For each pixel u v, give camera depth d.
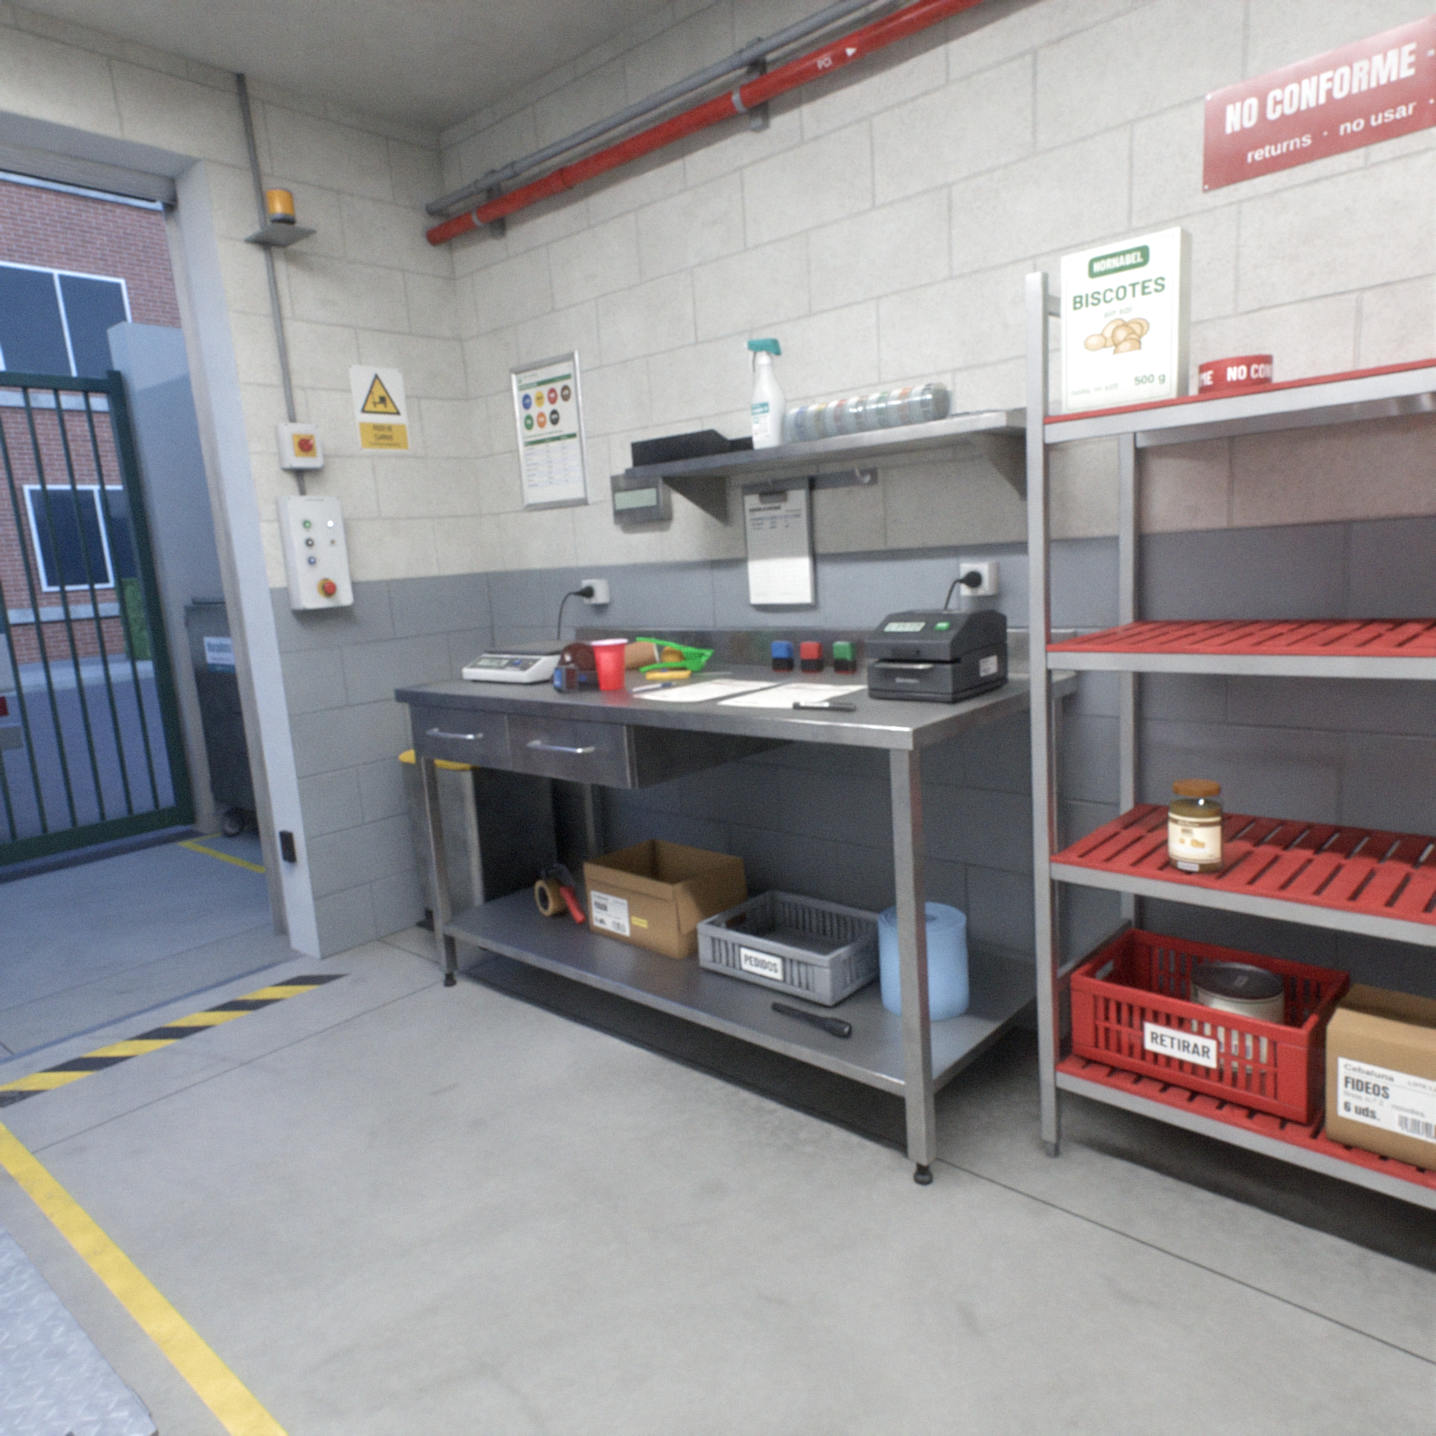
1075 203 2.171
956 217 2.346
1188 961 2.140
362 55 2.951
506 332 3.449
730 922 2.766
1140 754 2.267
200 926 3.773
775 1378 1.569
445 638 3.630
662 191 2.902
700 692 2.433
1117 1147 2.076
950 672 2.015
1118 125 2.095
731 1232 1.896
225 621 4.578
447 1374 1.625
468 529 3.674
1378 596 1.931
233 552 3.392
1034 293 1.786
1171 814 1.820
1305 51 1.877
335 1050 2.722
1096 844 1.998
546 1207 2.007
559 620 3.221
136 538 4.878
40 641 4.639
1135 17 2.046
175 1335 1.758
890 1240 1.848
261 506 3.132
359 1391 1.608
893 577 2.608
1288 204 1.927
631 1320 1.703
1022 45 2.194
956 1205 1.930
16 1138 2.425
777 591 2.830
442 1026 2.813
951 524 2.477
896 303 2.479
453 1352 1.667
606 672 2.573
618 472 3.206
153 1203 2.128
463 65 3.040
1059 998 2.404
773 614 2.888
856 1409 1.507
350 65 3.004
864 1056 2.089
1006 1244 1.821
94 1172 2.257
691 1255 1.844
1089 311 1.758
